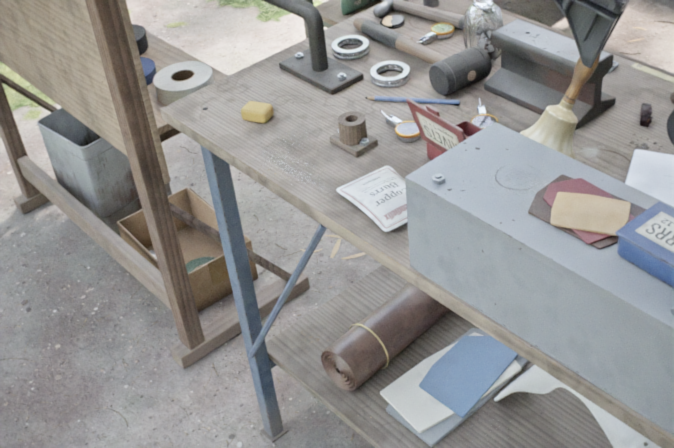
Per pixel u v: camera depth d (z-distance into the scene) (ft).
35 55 7.002
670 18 10.846
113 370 7.114
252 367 6.040
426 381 5.636
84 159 7.746
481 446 5.285
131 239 7.742
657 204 3.017
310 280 7.738
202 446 6.457
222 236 5.350
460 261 3.414
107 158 7.884
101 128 6.610
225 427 6.575
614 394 3.079
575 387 3.204
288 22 11.610
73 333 7.480
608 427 4.916
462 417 5.403
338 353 5.532
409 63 5.018
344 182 4.202
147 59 6.595
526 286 3.175
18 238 8.559
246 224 8.416
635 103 4.512
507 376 5.624
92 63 6.129
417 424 5.397
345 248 8.025
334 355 5.562
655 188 3.880
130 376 7.048
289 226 8.337
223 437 6.505
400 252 3.784
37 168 8.380
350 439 6.395
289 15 11.768
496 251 3.212
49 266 8.190
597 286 2.887
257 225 8.390
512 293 3.257
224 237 5.334
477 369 5.674
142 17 12.139
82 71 6.354
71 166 8.013
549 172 3.374
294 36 11.287
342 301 6.349
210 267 7.390
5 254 8.385
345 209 4.043
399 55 5.100
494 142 3.557
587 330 3.030
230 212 5.210
